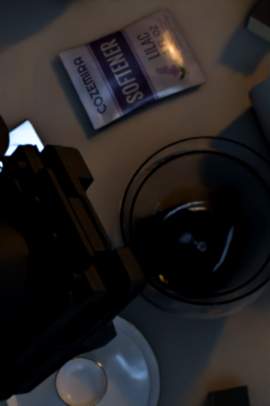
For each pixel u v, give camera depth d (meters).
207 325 0.714
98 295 0.435
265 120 0.703
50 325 0.443
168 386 0.708
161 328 0.717
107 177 0.744
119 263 0.443
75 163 0.469
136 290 0.440
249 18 0.757
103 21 0.769
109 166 0.745
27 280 0.444
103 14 0.770
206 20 0.760
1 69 0.770
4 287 0.436
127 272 0.440
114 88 0.746
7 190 0.464
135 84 0.745
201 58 0.755
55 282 0.439
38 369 0.476
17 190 0.459
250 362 0.705
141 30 0.755
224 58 0.753
